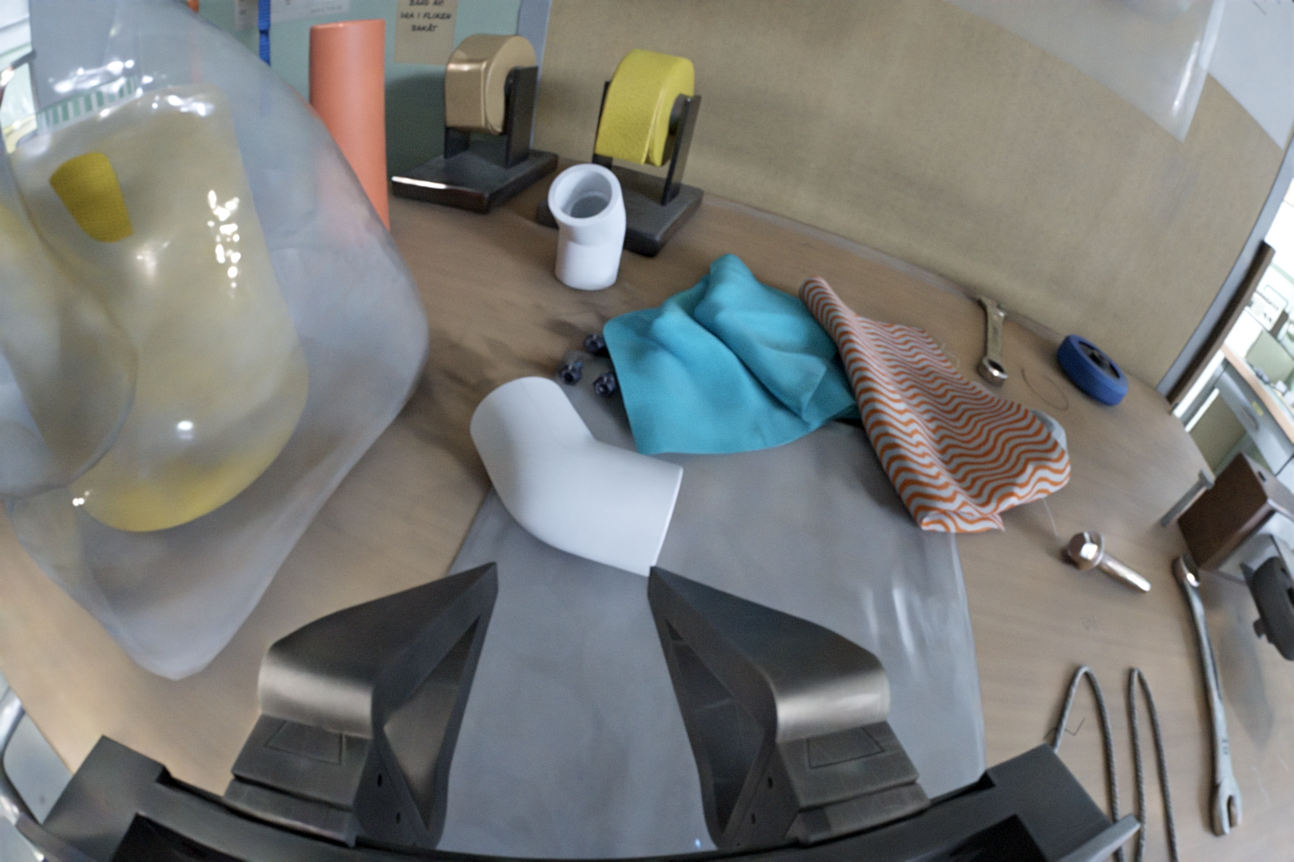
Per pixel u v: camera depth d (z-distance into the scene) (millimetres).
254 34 539
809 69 460
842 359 323
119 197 91
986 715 169
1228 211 335
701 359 300
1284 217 934
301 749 50
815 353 324
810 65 457
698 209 519
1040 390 396
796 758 59
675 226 435
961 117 437
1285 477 682
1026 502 264
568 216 299
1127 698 170
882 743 60
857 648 74
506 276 353
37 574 117
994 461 278
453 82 380
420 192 422
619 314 340
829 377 305
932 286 511
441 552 193
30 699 80
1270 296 983
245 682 132
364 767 51
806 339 331
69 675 98
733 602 104
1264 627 174
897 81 438
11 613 97
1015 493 248
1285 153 237
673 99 384
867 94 458
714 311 307
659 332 295
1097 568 242
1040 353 461
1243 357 1044
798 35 439
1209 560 242
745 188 570
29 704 79
